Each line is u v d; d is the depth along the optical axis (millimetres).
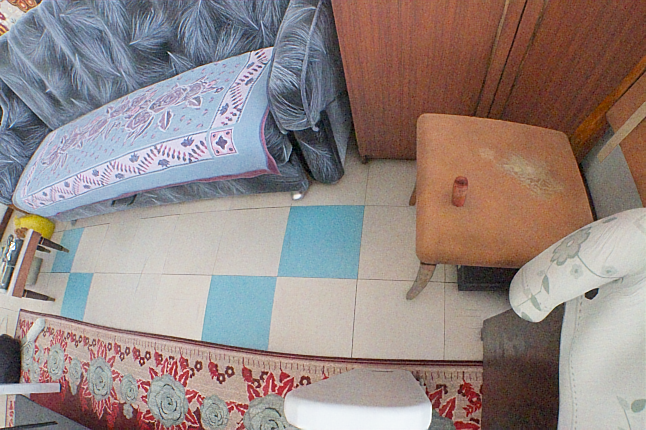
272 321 867
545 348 400
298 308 877
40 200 664
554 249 321
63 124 761
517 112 677
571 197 492
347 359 827
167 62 676
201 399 792
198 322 868
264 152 643
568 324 334
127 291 906
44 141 720
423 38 484
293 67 473
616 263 214
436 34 470
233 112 599
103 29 471
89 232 1002
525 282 357
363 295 884
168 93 661
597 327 253
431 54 527
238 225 963
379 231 941
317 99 559
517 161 510
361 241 932
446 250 470
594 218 885
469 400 789
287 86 484
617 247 207
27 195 629
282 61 469
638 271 201
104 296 903
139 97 684
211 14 554
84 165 608
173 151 604
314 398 225
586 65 468
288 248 932
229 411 784
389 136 837
